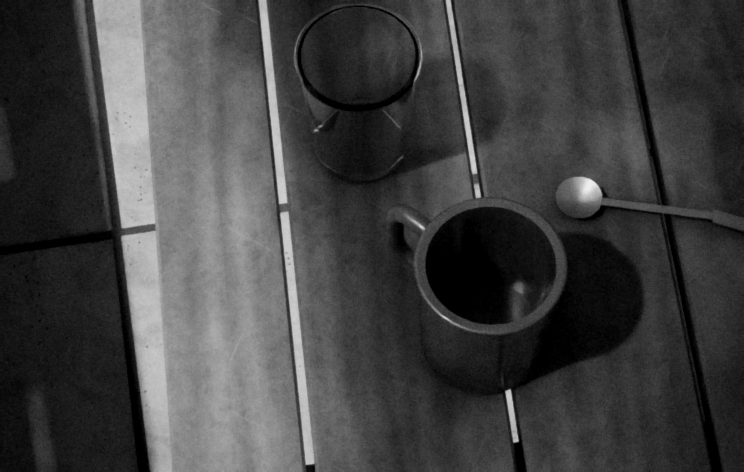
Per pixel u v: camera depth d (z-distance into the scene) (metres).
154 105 1.227
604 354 1.147
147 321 1.975
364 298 1.167
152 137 1.217
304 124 1.221
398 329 1.157
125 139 2.071
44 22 2.137
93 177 2.051
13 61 2.115
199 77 1.236
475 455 1.121
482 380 1.115
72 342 1.968
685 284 1.168
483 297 1.157
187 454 1.123
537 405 1.133
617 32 1.246
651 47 1.241
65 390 1.945
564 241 1.180
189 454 1.123
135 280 1.996
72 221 2.028
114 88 2.099
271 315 1.162
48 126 2.079
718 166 1.202
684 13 1.252
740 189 1.194
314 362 1.148
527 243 1.105
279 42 1.248
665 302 1.162
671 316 1.157
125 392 1.943
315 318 1.161
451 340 1.079
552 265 1.083
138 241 2.016
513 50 1.241
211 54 1.243
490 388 1.127
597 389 1.137
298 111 1.225
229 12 1.257
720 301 1.161
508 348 1.077
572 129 1.215
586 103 1.223
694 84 1.228
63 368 1.955
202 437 1.128
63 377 1.951
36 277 2.001
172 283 1.172
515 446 1.147
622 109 1.221
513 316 1.152
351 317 1.161
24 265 2.007
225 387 1.141
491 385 1.122
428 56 1.242
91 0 2.152
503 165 1.204
